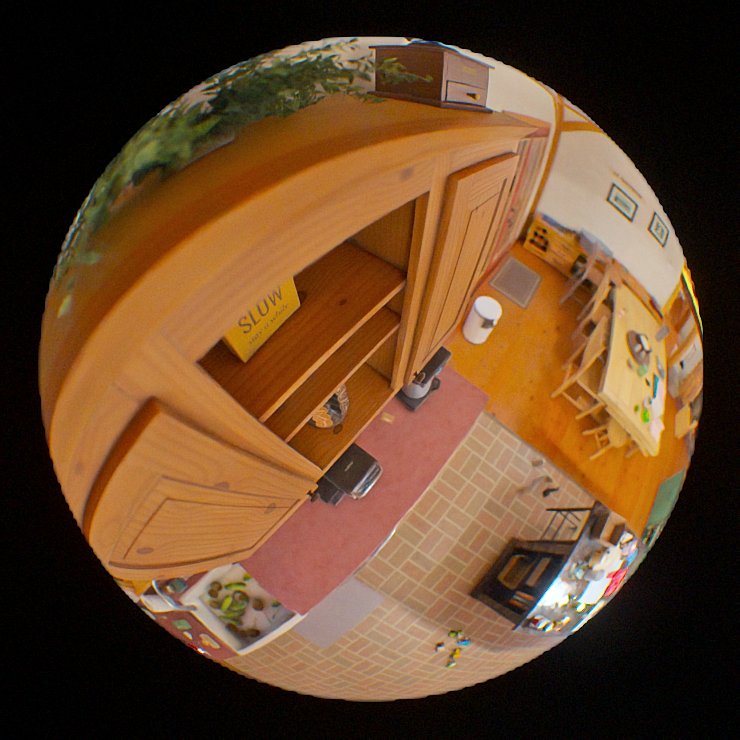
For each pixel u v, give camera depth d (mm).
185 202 125
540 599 864
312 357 413
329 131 176
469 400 1421
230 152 170
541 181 2620
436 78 231
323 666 1218
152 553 216
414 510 1975
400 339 650
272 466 419
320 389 531
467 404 1411
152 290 104
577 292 3093
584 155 1797
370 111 231
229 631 899
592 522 1037
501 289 3007
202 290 162
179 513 241
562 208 2753
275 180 123
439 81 235
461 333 2714
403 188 266
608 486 1913
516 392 2422
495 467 2113
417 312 589
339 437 833
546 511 1894
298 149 150
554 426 2256
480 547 1804
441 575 1711
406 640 1409
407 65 229
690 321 2412
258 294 210
